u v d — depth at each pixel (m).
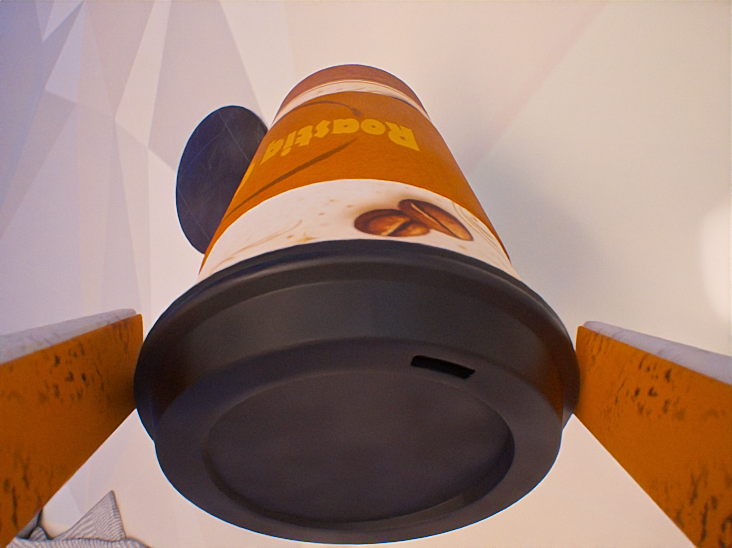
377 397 0.092
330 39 0.304
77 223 0.478
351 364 0.080
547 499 0.217
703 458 0.069
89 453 0.087
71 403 0.081
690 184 0.193
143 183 0.415
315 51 0.310
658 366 0.080
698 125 0.192
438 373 0.082
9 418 0.066
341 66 0.166
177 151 0.390
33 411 0.071
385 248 0.081
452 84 0.254
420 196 0.103
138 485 0.396
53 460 0.076
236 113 0.341
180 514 0.364
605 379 0.096
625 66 0.208
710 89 0.190
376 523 0.120
